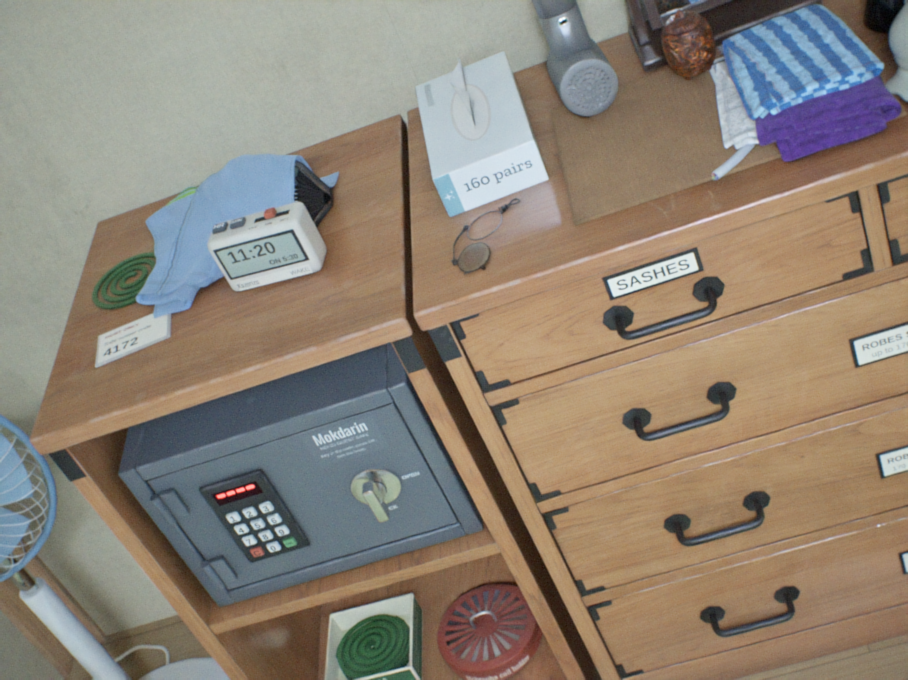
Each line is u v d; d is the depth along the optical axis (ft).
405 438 4.761
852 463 4.847
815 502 4.968
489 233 4.460
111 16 5.092
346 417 4.690
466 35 5.214
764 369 4.537
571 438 4.698
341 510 4.978
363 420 4.694
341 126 5.443
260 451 4.767
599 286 4.277
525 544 5.192
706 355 4.484
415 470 4.865
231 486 4.839
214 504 4.893
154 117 5.375
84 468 4.667
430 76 5.319
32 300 5.923
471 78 4.979
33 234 5.702
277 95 5.339
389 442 4.770
